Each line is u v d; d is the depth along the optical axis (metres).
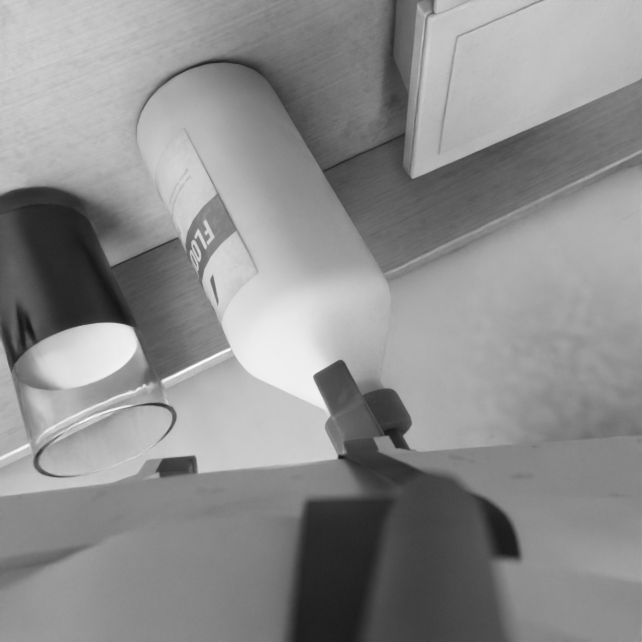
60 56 0.331
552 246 0.456
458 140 0.401
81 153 0.380
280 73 0.394
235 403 0.433
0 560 0.137
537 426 0.409
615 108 0.475
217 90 0.356
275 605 0.056
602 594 0.070
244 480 0.164
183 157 0.346
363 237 0.455
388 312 0.332
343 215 0.340
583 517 0.109
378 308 0.321
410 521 0.052
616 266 0.446
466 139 0.403
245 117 0.349
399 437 0.305
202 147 0.343
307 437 0.419
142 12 0.330
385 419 0.299
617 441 0.173
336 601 0.053
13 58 0.323
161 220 0.449
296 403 0.429
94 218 0.423
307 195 0.331
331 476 0.162
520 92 0.390
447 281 0.453
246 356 0.321
